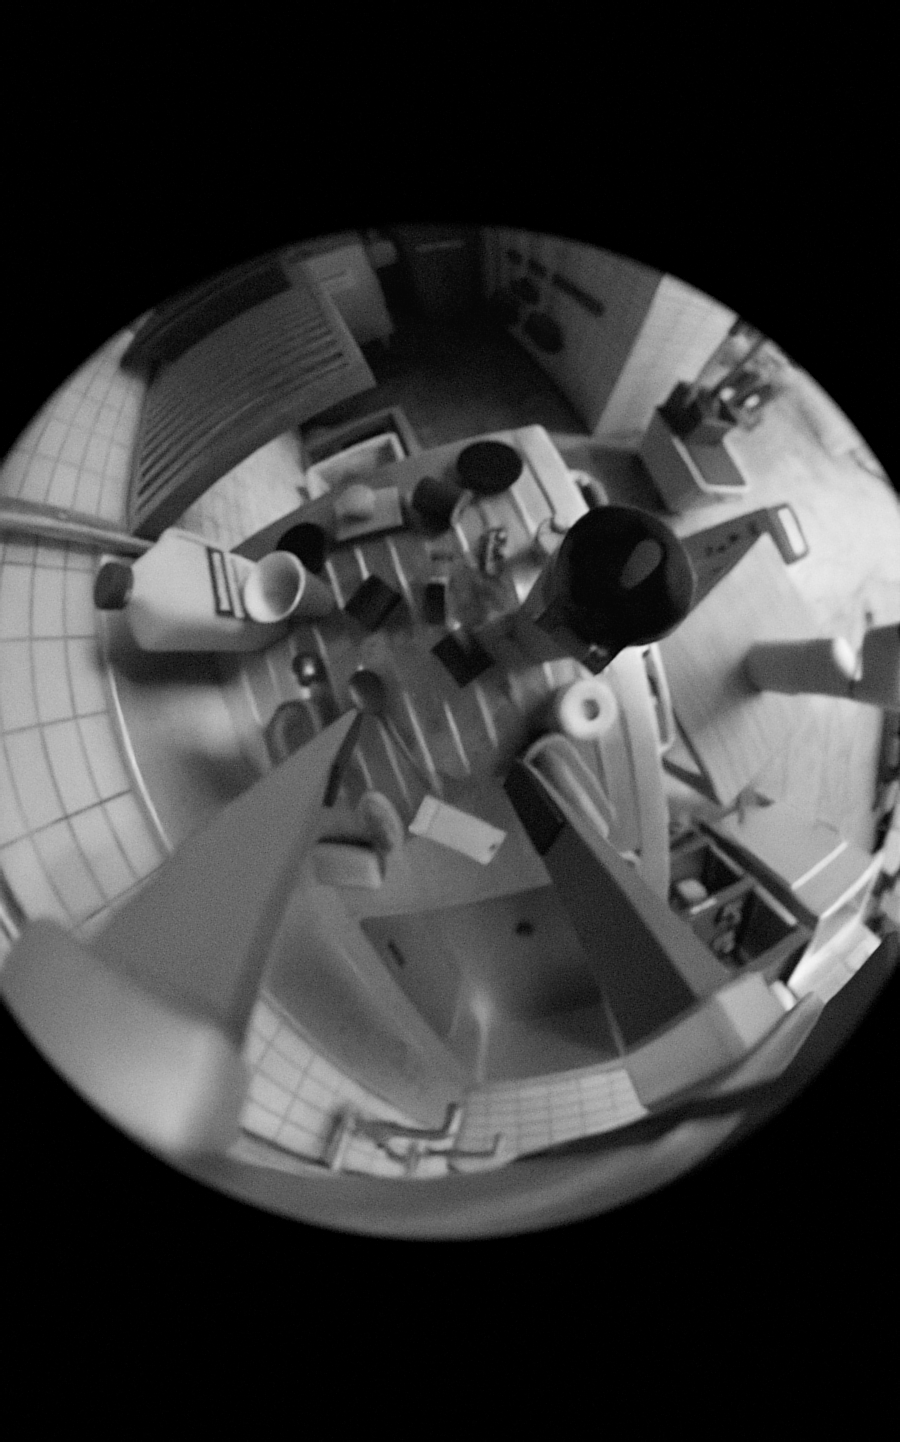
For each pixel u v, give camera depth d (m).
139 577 0.190
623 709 0.379
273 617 0.326
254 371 0.207
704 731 0.448
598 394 0.709
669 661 0.438
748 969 0.410
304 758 0.050
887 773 0.790
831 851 0.519
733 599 0.395
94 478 0.186
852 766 0.968
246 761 0.463
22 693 0.136
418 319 0.831
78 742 0.206
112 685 0.250
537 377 0.895
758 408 0.501
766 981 0.422
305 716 0.390
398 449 0.843
